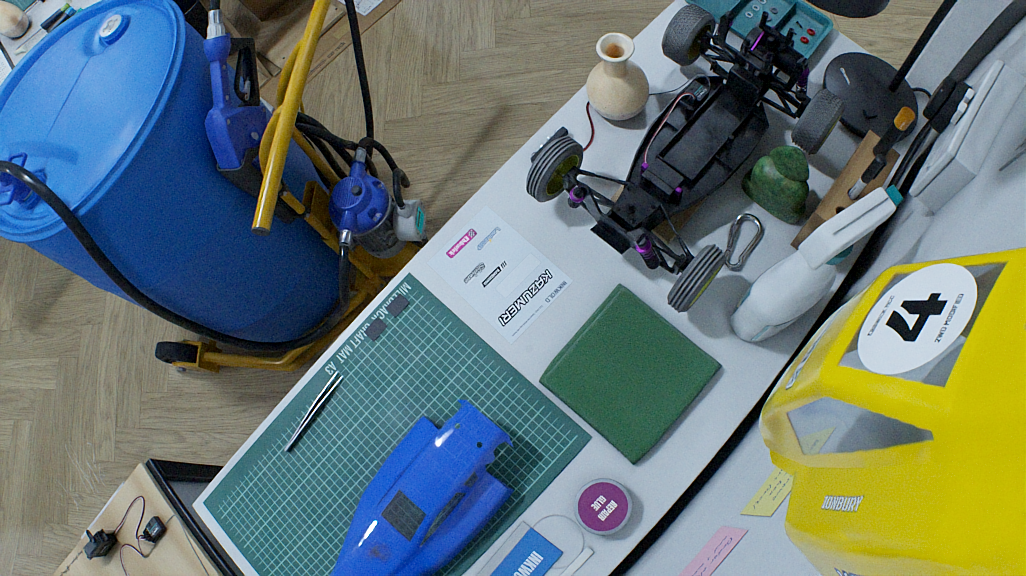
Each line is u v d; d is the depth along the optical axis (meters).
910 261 0.461
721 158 0.682
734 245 0.698
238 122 0.856
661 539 0.615
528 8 1.822
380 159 1.716
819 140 0.639
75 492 1.533
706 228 0.709
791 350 0.651
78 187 0.728
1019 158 0.316
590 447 0.652
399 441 0.679
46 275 1.808
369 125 1.283
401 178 1.215
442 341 0.709
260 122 0.923
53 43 0.876
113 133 0.742
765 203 0.691
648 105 0.770
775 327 0.589
